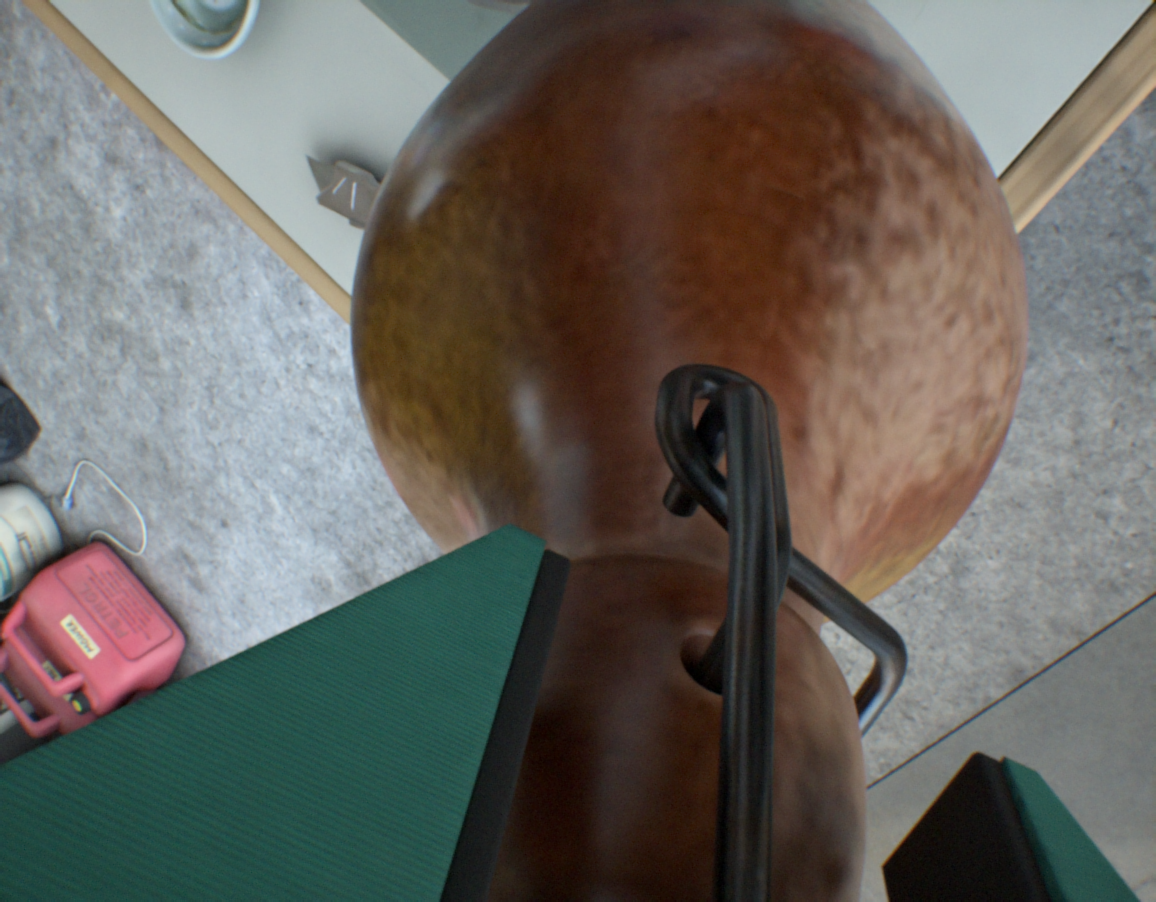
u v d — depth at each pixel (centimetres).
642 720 6.7
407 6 43.1
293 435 210.8
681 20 11.5
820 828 6.7
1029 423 128.8
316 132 59.3
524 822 6.4
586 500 9.1
